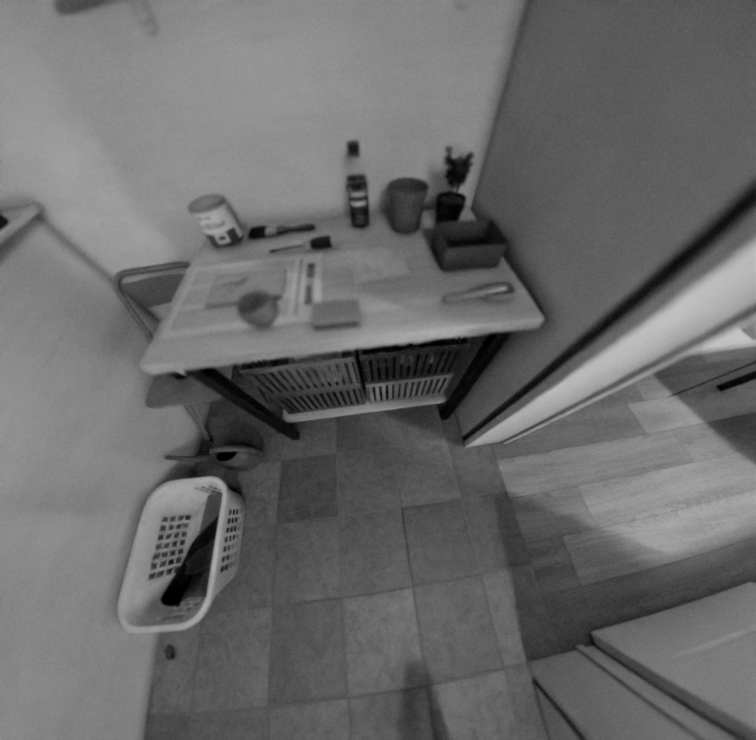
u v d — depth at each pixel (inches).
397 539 39.79
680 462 44.89
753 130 8.05
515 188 22.93
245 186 26.65
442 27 18.21
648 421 49.49
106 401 31.44
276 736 27.94
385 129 24.01
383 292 22.63
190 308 22.04
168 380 36.37
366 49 18.89
